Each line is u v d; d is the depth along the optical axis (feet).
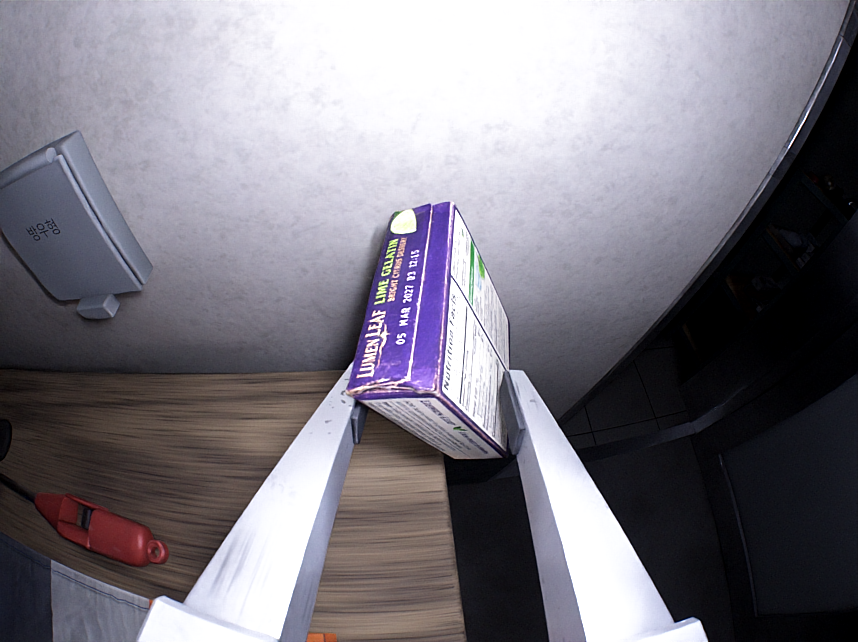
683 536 2.736
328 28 0.299
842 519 1.233
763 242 3.763
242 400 0.748
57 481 0.506
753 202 0.548
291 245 0.578
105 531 0.440
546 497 0.236
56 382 0.666
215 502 0.597
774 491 2.103
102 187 0.369
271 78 0.337
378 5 0.285
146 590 0.436
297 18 0.280
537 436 0.296
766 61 0.290
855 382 1.389
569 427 3.497
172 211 0.463
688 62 0.332
